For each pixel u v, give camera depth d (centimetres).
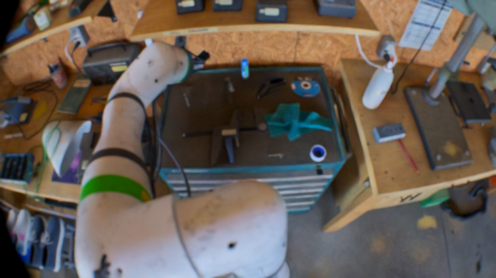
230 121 89.5
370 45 102.0
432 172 80.2
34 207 96.4
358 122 91.6
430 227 154.3
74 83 89.1
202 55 86.0
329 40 99.5
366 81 101.2
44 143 67.4
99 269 19.7
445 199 152.7
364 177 93.3
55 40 76.7
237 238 24.6
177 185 90.5
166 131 88.6
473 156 84.5
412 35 95.8
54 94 86.9
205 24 59.4
